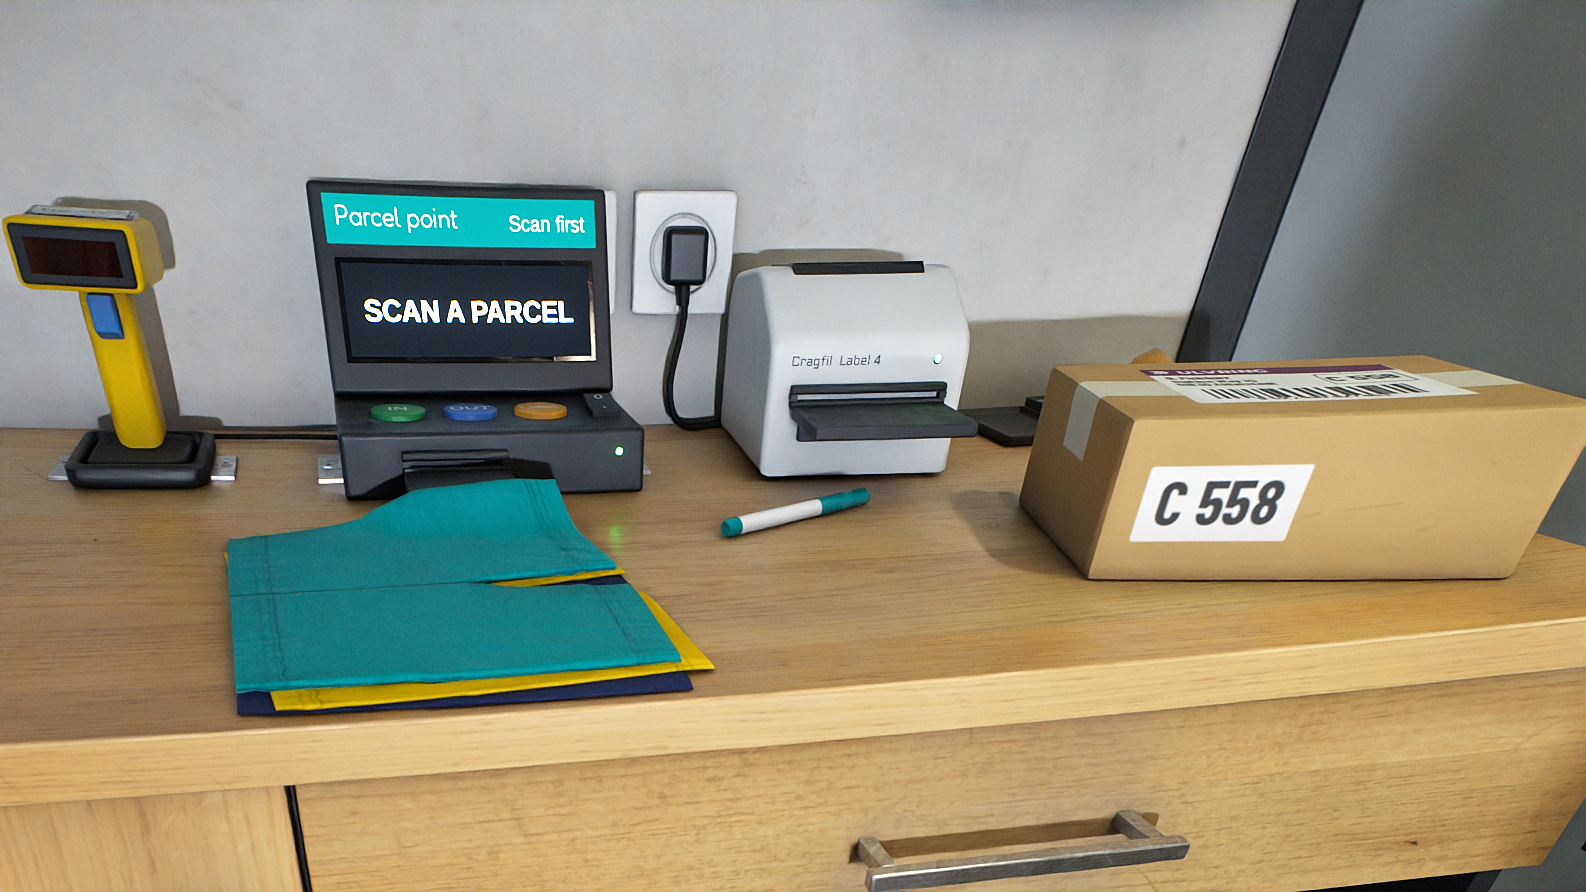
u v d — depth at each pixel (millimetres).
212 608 625
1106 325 1083
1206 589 678
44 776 496
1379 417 637
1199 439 644
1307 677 617
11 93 832
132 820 532
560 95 893
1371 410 641
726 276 967
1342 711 655
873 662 584
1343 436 642
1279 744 659
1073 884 688
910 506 824
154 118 852
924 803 628
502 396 898
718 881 628
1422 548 674
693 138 927
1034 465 796
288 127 869
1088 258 1046
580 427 817
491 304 869
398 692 530
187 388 945
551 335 883
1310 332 1133
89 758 495
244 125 863
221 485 827
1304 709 648
